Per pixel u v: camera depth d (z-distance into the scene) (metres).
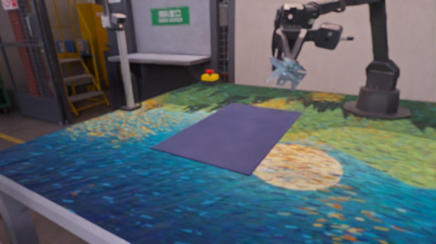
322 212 0.446
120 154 0.669
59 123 3.403
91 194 0.510
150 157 0.649
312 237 0.394
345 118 0.879
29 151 0.699
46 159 0.653
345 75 1.688
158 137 0.766
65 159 0.650
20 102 3.756
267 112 0.946
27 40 3.170
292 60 0.458
